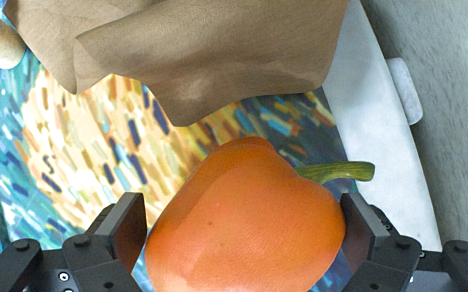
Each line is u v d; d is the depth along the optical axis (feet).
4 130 0.609
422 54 0.923
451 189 0.979
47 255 0.322
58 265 0.308
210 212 0.411
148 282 0.611
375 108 0.667
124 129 0.625
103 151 0.620
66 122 0.619
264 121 0.643
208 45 0.447
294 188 0.418
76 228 0.608
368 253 0.348
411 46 0.961
